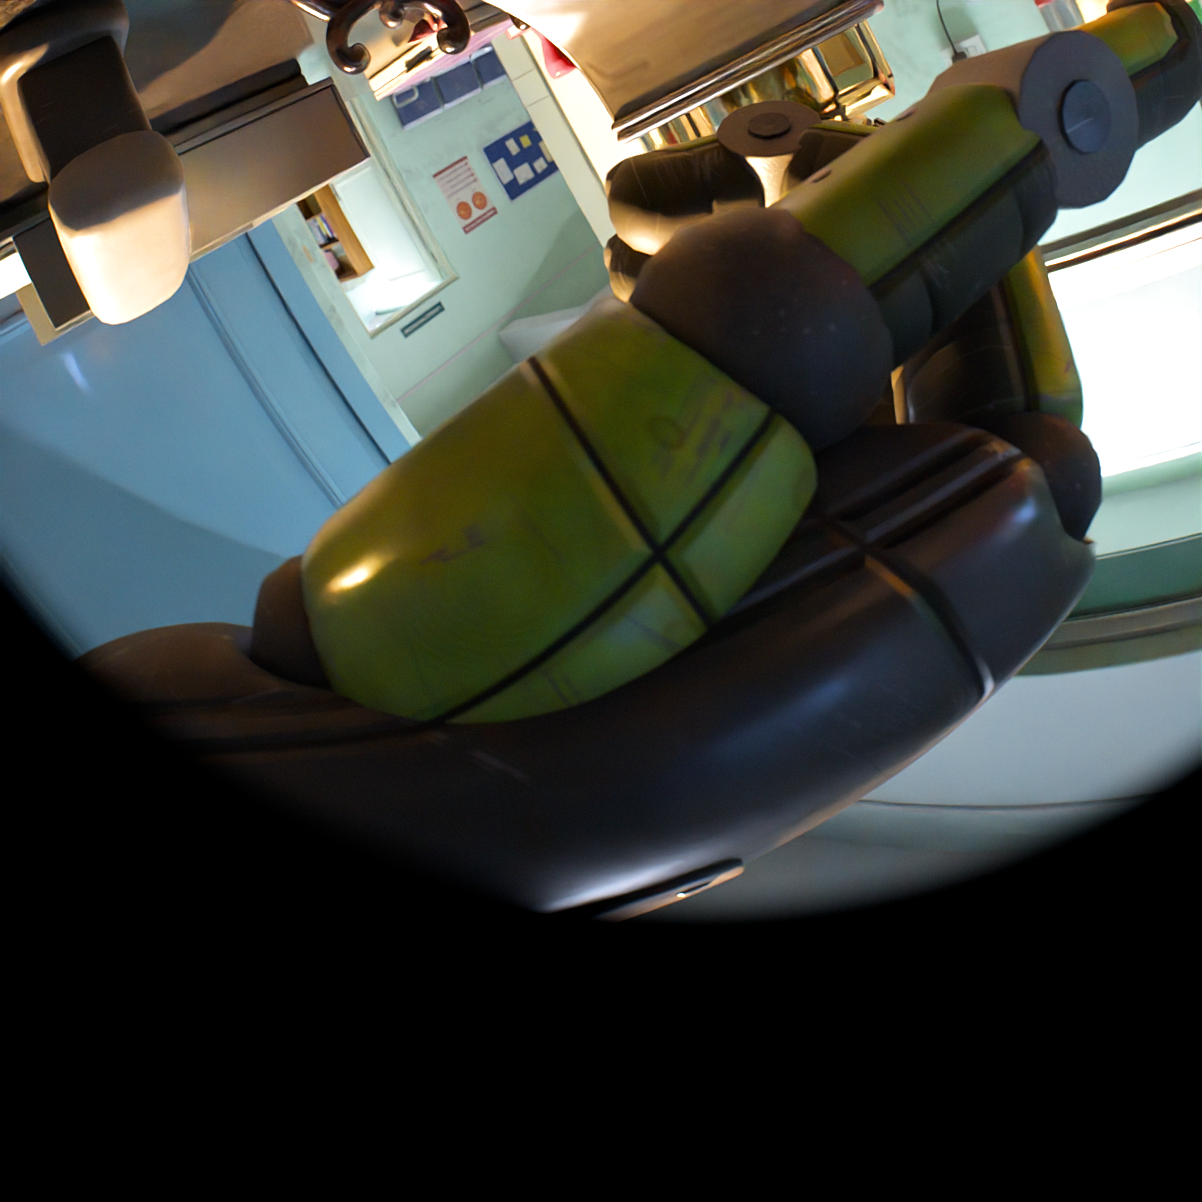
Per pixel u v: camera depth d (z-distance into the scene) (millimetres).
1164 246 568
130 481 914
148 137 121
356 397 1367
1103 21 80
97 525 819
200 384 1110
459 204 7024
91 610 712
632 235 105
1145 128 76
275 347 1258
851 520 51
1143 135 76
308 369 1291
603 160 764
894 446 57
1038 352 67
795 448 52
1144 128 75
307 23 254
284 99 312
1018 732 760
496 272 7041
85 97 115
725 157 107
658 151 111
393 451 1371
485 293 6858
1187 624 632
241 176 284
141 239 120
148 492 931
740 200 106
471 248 6942
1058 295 626
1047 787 780
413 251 6856
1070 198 68
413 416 5800
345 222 7318
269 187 292
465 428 53
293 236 1456
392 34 382
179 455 1014
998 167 65
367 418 1364
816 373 55
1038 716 732
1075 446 57
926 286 62
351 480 1248
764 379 54
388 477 51
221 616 903
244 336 1218
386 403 1457
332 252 7856
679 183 105
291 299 1352
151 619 795
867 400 57
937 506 51
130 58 167
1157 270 575
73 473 833
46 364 886
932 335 66
